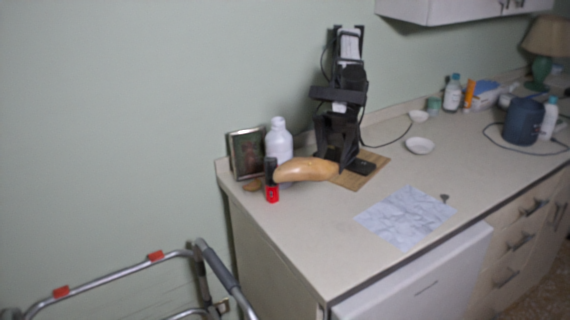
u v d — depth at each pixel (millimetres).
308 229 984
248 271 1222
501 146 1316
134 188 1095
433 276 959
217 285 1442
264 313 1211
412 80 1524
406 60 1457
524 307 1792
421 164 1235
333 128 893
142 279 1246
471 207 1041
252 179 1183
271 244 972
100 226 1087
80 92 908
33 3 775
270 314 1159
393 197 1088
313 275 853
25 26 786
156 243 1216
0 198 906
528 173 1175
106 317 1234
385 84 1452
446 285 1034
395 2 1182
